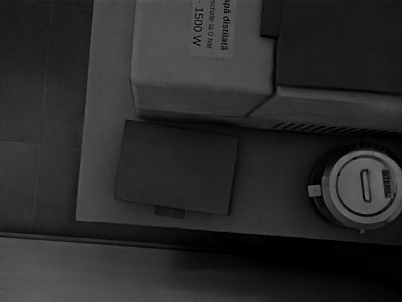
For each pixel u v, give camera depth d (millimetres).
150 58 693
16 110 1942
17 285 1012
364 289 1306
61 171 1937
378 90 691
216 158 976
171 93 736
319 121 883
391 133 949
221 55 695
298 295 1142
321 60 690
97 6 1057
